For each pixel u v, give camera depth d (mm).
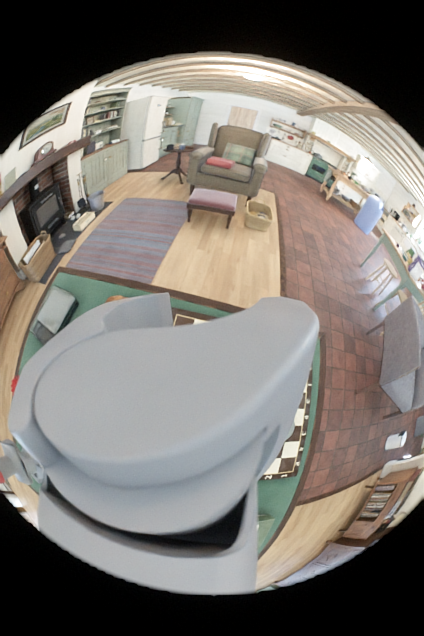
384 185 2559
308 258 1707
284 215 2027
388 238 1242
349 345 1346
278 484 280
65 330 55
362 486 713
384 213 3243
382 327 1555
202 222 1667
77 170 1101
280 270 1537
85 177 1236
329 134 1947
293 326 50
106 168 1623
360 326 1468
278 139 2910
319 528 499
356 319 1493
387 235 1251
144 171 2241
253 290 1396
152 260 1372
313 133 2183
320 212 2425
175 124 2152
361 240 2434
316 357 427
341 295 1581
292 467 291
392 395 825
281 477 279
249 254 1559
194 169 1539
